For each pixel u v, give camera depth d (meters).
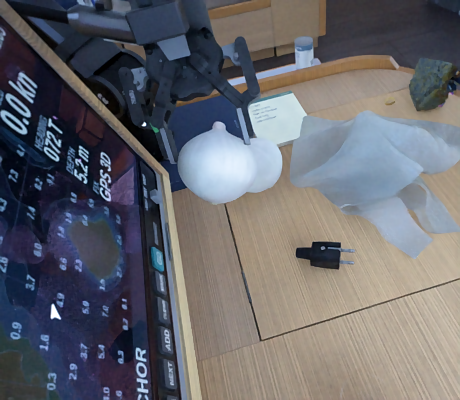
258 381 0.393
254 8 2.031
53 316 0.211
